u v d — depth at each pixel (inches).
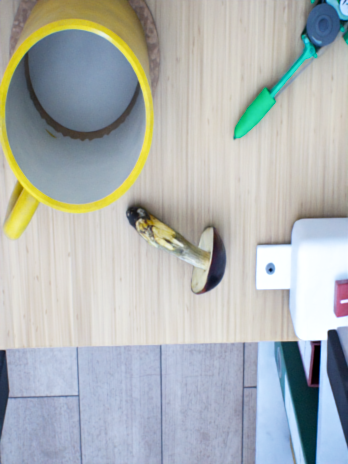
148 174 25.38
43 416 60.72
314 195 25.72
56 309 26.42
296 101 24.95
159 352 59.70
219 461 62.14
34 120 23.52
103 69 24.08
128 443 61.51
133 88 24.25
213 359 59.98
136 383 60.27
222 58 24.55
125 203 25.60
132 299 26.42
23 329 26.56
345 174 25.58
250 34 24.39
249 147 25.26
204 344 59.65
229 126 25.08
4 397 7.90
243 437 61.68
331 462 42.07
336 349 7.86
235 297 26.51
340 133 25.24
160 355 59.76
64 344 26.75
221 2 24.13
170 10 24.14
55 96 24.24
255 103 24.59
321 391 41.26
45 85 24.15
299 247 24.79
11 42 24.04
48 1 22.28
